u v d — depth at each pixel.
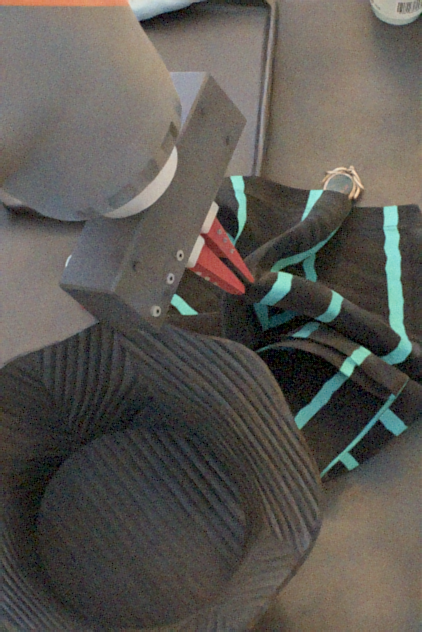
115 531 0.750
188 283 0.819
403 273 0.818
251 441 0.716
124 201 0.614
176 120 0.611
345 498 0.762
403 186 0.850
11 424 0.717
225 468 0.764
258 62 0.890
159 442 0.773
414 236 0.824
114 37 0.552
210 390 0.727
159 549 0.745
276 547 0.680
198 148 0.673
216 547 0.744
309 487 0.677
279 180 0.855
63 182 0.583
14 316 0.820
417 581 0.739
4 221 0.849
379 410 0.767
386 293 0.814
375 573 0.742
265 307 0.785
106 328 0.720
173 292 0.670
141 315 0.650
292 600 0.737
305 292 0.751
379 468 0.769
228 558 0.741
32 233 0.845
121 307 0.645
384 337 0.768
